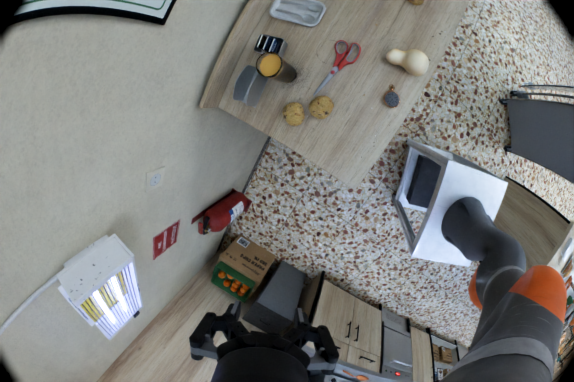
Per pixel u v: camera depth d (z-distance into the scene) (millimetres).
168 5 243
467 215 586
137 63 305
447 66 940
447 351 1670
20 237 158
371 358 1267
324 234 1789
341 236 1744
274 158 1661
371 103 509
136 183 544
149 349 1076
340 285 1966
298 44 498
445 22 312
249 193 1870
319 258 1909
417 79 433
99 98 270
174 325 1368
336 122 564
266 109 612
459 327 1699
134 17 203
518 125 708
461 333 1723
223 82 585
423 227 771
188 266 1540
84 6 90
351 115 542
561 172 338
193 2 295
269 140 1601
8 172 104
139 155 495
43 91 128
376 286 1836
